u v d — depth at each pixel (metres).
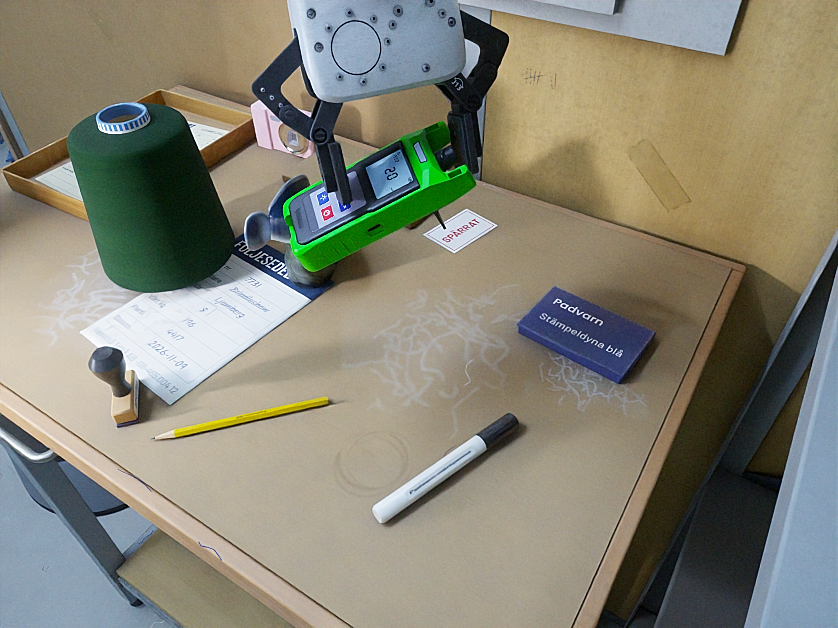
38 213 0.782
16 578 1.418
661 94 0.650
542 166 0.777
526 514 0.485
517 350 0.609
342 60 0.376
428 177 0.414
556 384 0.578
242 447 0.531
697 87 0.627
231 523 0.482
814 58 0.560
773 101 0.598
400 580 0.449
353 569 0.455
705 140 0.653
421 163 0.419
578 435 0.538
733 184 0.664
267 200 0.800
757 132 0.621
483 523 0.480
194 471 0.515
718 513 0.844
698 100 0.634
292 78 0.917
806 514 0.342
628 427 0.543
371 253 0.720
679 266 0.699
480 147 0.433
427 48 0.387
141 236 0.609
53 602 1.379
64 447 0.534
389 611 0.434
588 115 0.706
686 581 0.779
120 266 0.635
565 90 0.703
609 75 0.667
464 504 0.492
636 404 0.561
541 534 0.473
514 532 0.475
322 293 0.671
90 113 1.277
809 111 0.587
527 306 0.654
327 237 0.424
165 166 0.586
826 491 0.352
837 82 0.561
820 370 0.422
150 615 1.358
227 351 0.609
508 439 0.535
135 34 1.052
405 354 0.607
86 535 1.155
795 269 0.682
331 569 0.455
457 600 0.439
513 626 0.426
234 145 0.883
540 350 0.609
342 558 0.461
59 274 0.697
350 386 0.578
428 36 0.384
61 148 0.862
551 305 0.633
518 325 0.615
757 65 0.587
